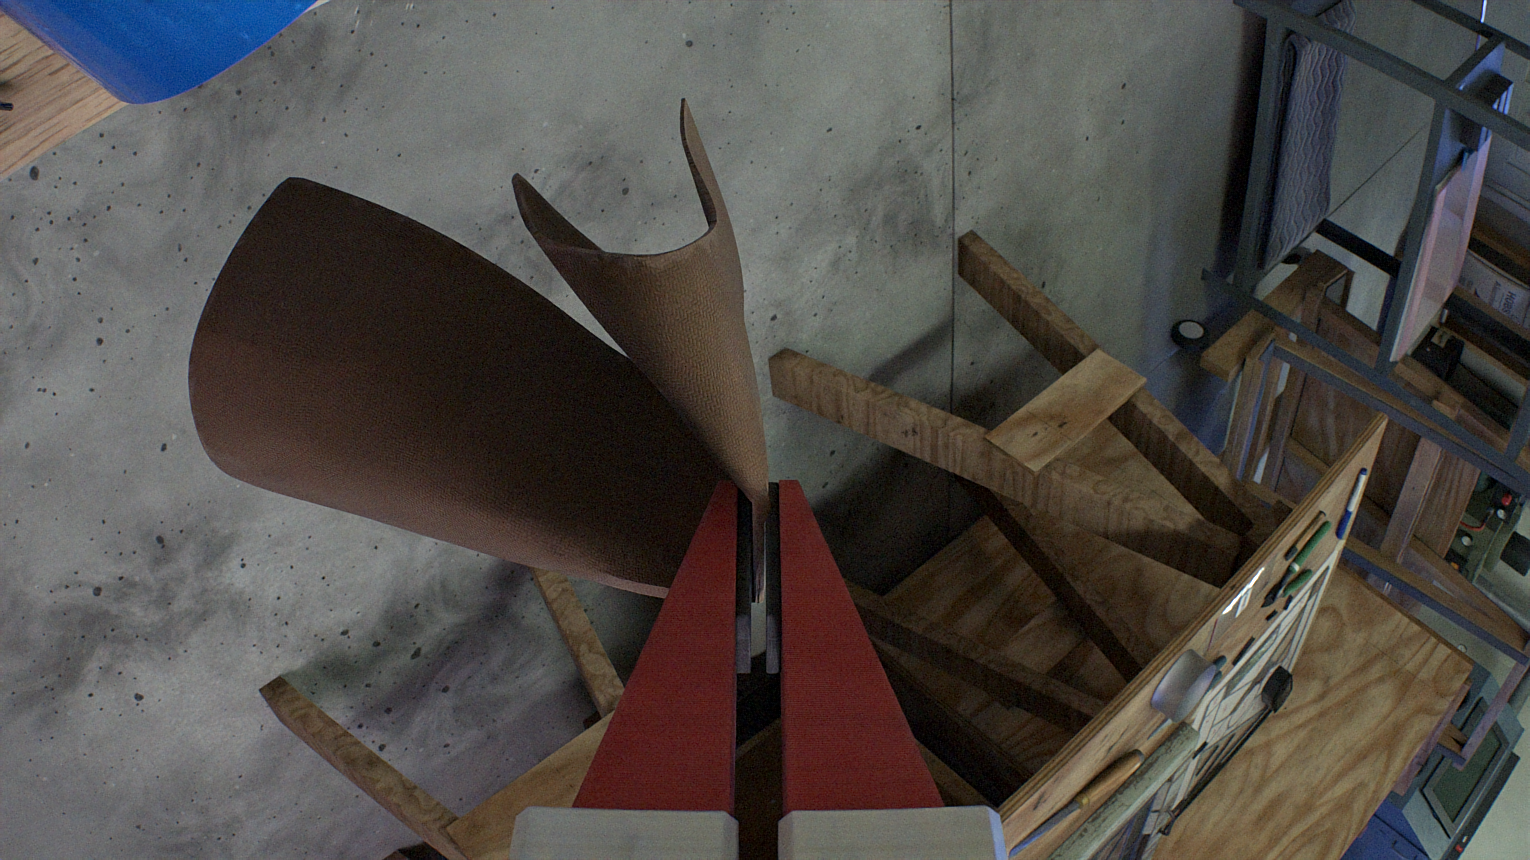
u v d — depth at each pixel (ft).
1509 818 14.981
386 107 4.273
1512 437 7.585
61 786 4.663
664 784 0.428
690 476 0.683
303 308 0.668
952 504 8.583
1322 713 7.040
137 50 0.668
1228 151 8.864
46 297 3.692
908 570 8.649
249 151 3.986
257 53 3.812
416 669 5.864
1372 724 6.909
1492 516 14.881
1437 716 6.844
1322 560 5.794
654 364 0.542
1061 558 7.463
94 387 3.993
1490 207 13.673
